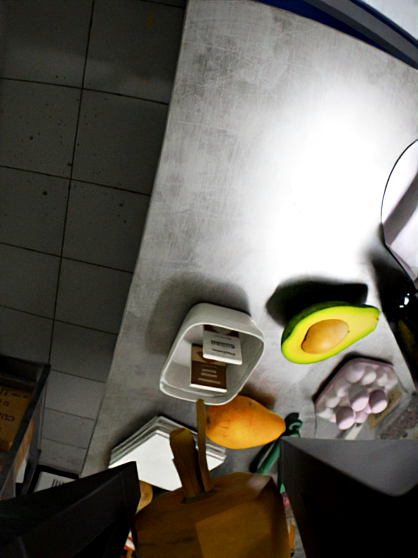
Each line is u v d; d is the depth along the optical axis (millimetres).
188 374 440
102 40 1101
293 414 457
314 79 281
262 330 406
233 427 407
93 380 1752
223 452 498
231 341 374
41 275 1540
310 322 346
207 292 400
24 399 1640
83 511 56
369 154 295
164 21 1034
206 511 57
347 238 336
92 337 1630
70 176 1328
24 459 1768
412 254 319
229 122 319
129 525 72
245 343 411
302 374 423
